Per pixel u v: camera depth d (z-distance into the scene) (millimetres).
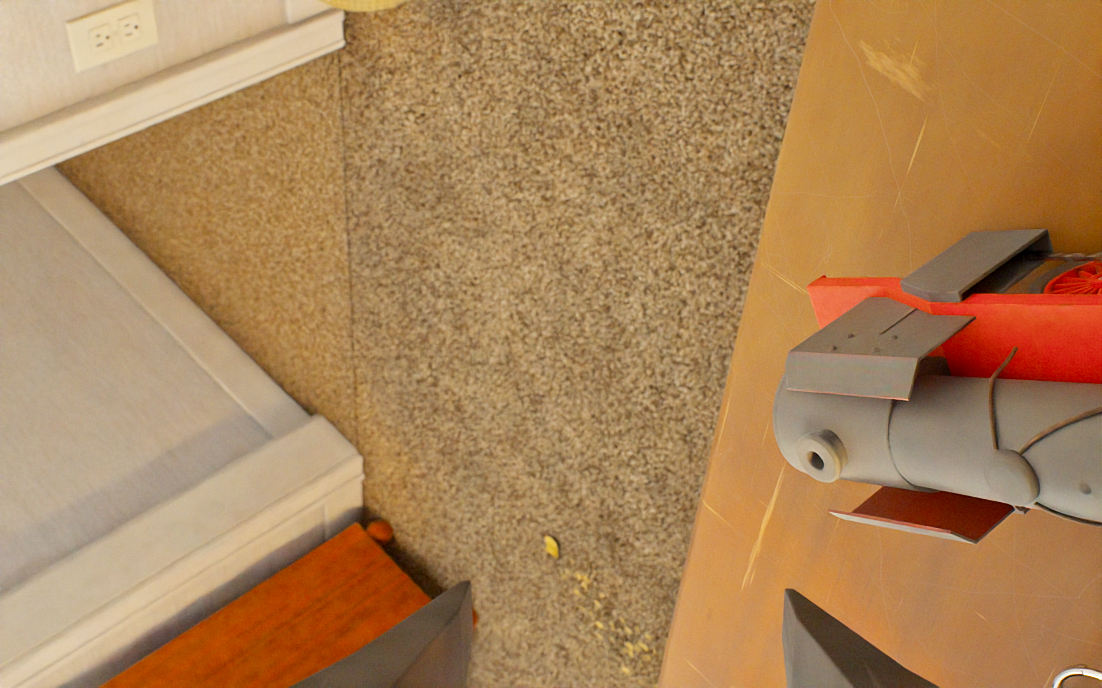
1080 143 280
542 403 2068
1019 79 284
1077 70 274
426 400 2351
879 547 384
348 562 2634
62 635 2358
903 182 318
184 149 2629
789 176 345
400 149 2030
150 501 2614
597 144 1677
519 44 1701
